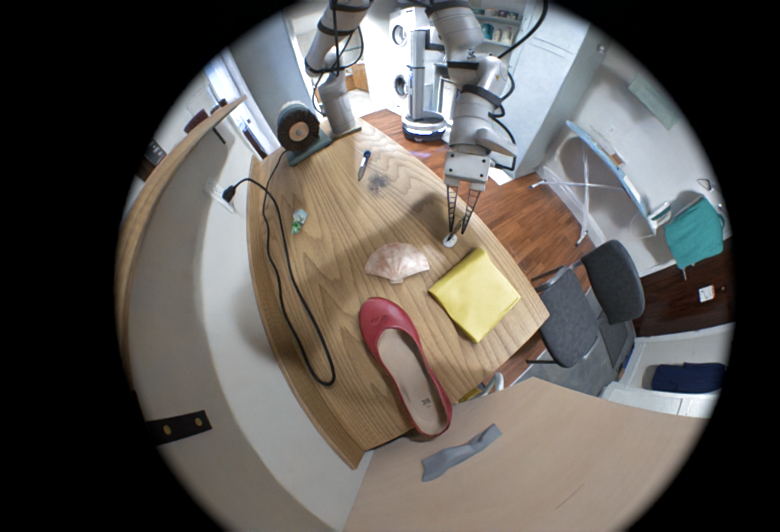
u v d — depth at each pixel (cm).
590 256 67.1
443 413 25.6
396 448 25.7
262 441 9.8
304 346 28.6
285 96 54.5
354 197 36.2
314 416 20.8
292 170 39.2
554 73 32.7
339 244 33.4
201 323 9.8
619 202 86.2
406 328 27.2
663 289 64.3
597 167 87.6
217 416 6.1
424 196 36.6
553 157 125.9
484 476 11.1
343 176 37.9
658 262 64.8
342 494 12.4
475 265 32.0
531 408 17.1
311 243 33.3
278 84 38.6
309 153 38.8
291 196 36.5
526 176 155.6
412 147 157.1
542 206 146.1
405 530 6.3
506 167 23.6
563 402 13.7
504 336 30.5
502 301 31.3
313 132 30.5
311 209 35.3
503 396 24.1
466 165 23.4
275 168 37.5
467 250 34.0
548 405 15.2
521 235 135.8
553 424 12.1
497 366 29.2
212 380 8.1
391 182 37.4
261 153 105.9
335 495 11.3
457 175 24.6
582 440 7.5
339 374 27.9
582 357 67.6
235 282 20.0
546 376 110.1
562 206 149.5
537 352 114.5
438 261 33.2
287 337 27.6
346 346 29.1
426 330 30.4
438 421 25.1
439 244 34.0
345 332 29.7
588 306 76.1
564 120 78.2
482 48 61.1
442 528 5.9
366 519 8.4
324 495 10.1
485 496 8.3
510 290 31.8
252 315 21.8
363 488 15.4
